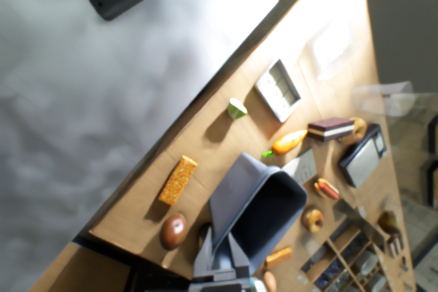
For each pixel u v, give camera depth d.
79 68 0.195
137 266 1.180
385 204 0.660
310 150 0.412
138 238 0.331
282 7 1.162
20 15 0.168
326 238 0.584
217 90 0.304
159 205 0.325
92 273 1.025
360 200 0.584
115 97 0.216
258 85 0.316
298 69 0.338
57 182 0.223
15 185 0.208
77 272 0.968
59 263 0.930
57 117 0.202
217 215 0.283
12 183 0.207
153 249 0.352
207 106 0.298
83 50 0.192
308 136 0.395
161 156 0.297
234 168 0.331
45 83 0.189
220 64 0.248
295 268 0.578
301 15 0.305
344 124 0.359
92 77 0.202
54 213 0.233
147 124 0.239
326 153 0.446
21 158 0.202
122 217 0.307
